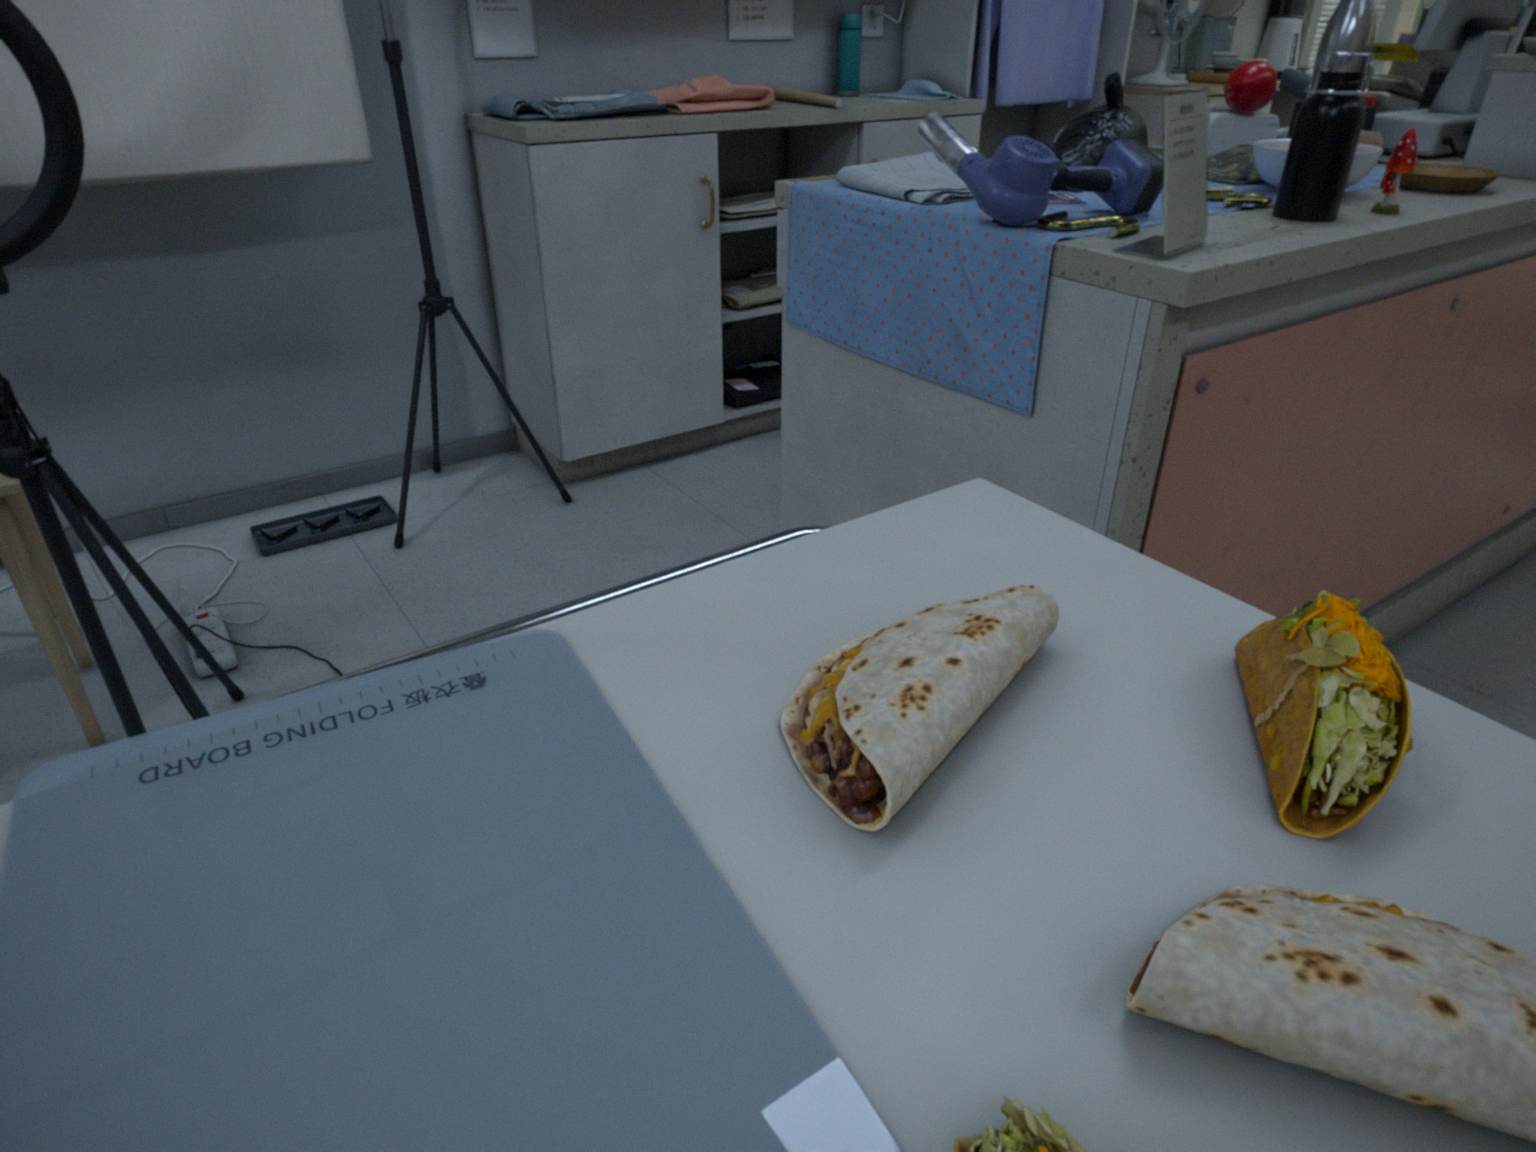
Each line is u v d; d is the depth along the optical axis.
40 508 1.272
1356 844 0.404
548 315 2.343
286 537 2.350
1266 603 1.467
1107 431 1.091
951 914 0.372
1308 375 1.241
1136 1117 0.303
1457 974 0.310
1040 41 2.981
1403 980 0.304
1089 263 1.047
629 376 2.541
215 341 2.287
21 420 1.223
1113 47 3.159
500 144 2.279
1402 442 1.516
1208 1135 0.299
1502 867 0.393
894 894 0.380
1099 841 0.405
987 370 1.208
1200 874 0.389
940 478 1.344
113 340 2.170
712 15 2.657
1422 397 1.488
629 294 2.443
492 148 2.326
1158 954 0.315
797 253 1.456
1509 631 2.026
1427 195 1.370
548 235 2.260
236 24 1.813
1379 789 0.399
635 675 0.504
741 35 2.722
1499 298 1.503
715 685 0.497
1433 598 1.924
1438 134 1.686
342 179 2.301
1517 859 0.397
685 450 2.830
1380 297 1.292
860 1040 0.326
